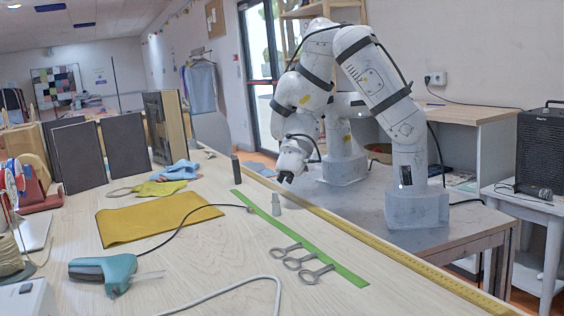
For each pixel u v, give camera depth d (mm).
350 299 557
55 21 8690
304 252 714
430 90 2478
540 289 1631
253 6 4878
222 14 5648
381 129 2991
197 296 605
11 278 680
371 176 1294
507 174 1937
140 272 696
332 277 620
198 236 831
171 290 628
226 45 5820
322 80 893
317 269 650
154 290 632
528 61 1829
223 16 5657
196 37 7248
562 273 1713
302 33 3776
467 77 2195
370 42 752
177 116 1433
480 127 1774
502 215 885
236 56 5460
